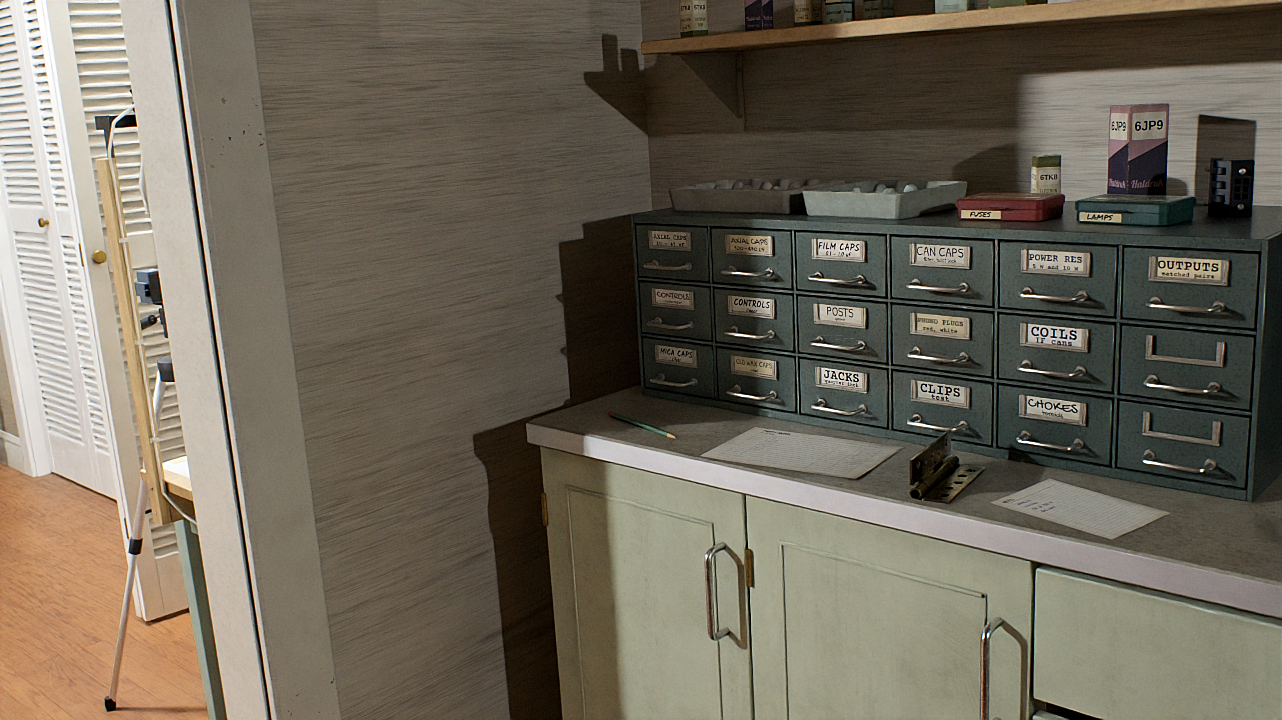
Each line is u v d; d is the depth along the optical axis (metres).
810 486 1.374
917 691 1.354
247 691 1.674
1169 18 1.468
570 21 1.932
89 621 3.271
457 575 1.883
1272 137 1.417
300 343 1.627
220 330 1.519
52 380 4.487
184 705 2.773
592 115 1.993
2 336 4.550
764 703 1.523
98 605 3.376
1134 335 1.275
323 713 1.698
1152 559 1.111
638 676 1.681
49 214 4.144
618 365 2.108
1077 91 1.566
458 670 1.906
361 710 1.771
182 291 1.555
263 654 1.627
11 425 4.741
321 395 1.661
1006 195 1.454
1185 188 1.498
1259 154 1.430
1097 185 1.574
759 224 1.588
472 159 1.814
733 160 1.981
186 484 2.093
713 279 1.669
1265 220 1.296
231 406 1.542
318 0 1.589
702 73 1.869
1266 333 1.194
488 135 1.832
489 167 1.840
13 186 4.369
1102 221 1.340
